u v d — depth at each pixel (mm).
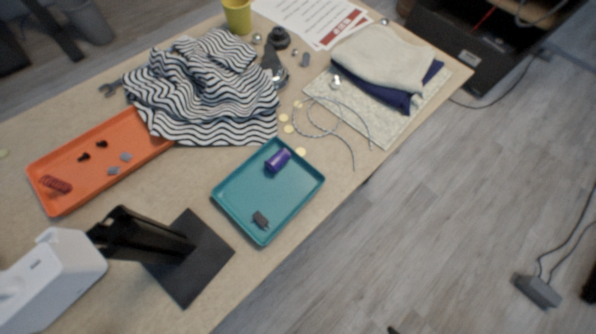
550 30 1081
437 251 1121
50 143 482
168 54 506
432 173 1292
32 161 465
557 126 1446
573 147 1385
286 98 546
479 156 1344
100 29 1559
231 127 497
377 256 1105
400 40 608
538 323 1008
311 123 519
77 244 366
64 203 429
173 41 596
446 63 607
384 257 1104
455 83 579
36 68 1537
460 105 1496
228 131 494
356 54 544
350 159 484
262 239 410
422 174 1288
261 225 410
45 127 498
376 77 529
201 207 435
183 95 490
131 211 268
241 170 459
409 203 1217
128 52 1618
